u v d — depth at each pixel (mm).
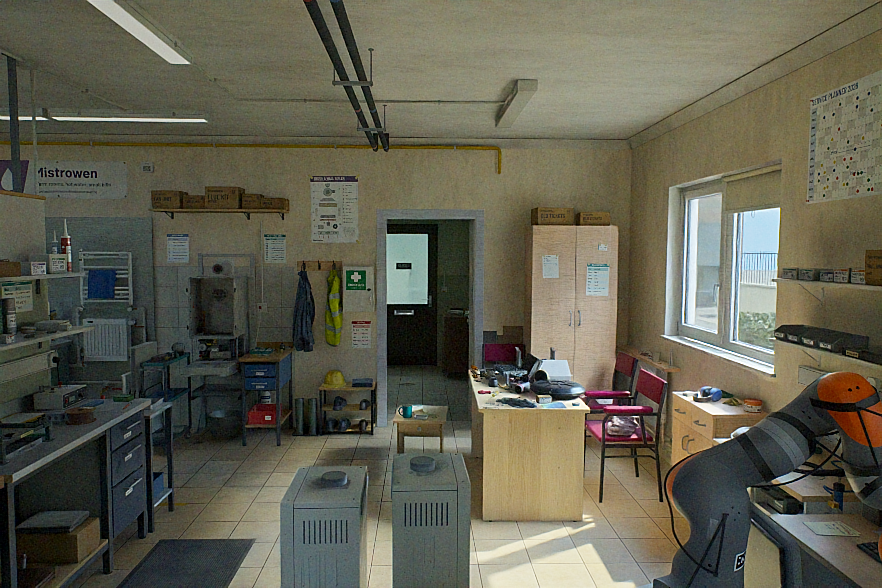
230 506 4319
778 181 3787
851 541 2201
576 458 4066
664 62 3632
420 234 9519
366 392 6258
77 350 6061
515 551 3687
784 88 3600
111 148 6027
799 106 3458
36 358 3612
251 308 6141
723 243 4511
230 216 6104
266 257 6136
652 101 4569
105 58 3608
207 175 6071
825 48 3209
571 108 4799
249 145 6006
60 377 5900
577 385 4358
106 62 3684
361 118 4378
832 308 3176
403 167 6126
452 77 3958
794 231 3499
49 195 6034
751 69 3767
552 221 5856
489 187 6165
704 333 4809
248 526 4008
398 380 8544
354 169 6112
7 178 6009
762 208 3941
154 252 6103
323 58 3581
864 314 2949
